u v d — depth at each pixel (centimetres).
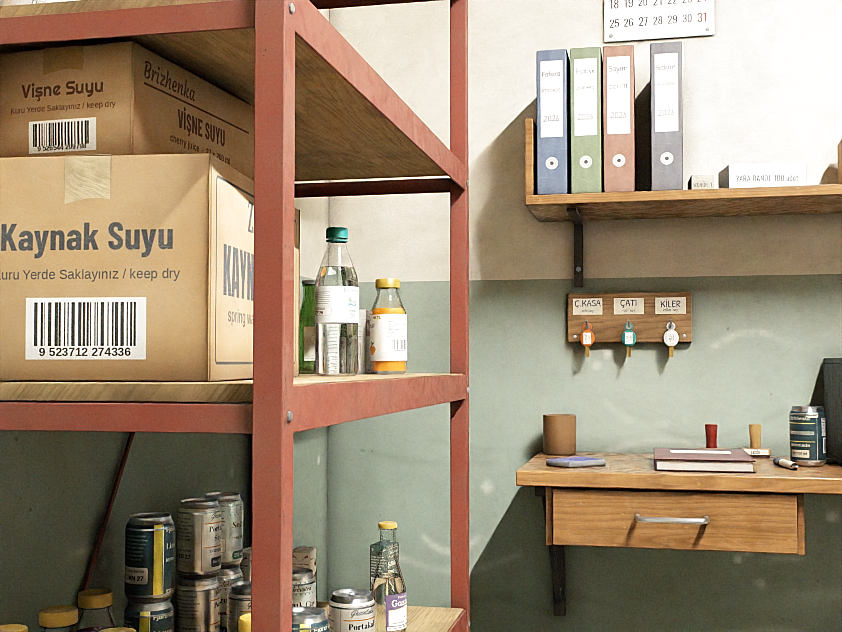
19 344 106.5
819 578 223.5
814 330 225.8
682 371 231.3
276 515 94.6
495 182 242.0
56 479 134.9
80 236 106.1
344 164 181.1
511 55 242.5
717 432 229.2
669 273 232.8
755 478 185.0
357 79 120.8
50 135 111.4
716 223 231.1
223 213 109.1
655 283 233.3
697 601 228.5
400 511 243.4
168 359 104.7
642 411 232.7
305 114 144.7
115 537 149.5
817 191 201.1
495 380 240.0
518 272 240.0
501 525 238.3
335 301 149.5
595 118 212.0
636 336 231.6
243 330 115.9
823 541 223.6
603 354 235.1
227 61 119.4
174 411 98.4
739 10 232.1
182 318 104.7
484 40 244.0
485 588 238.4
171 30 100.2
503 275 240.7
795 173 210.6
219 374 107.5
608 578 232.7
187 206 105.1
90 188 106.3
